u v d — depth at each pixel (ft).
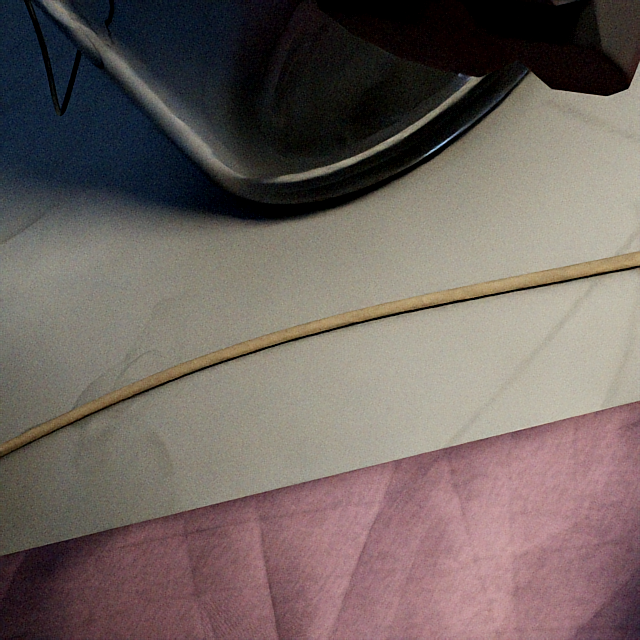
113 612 1.112
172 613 1.077
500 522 0.958
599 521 0.917
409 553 0.986
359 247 1.186
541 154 1.127
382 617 0.969
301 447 1.099
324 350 1.142
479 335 1.060
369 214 1.201
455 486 0.995
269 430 1.128
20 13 1.759
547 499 0.948
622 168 1.072
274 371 1.161
